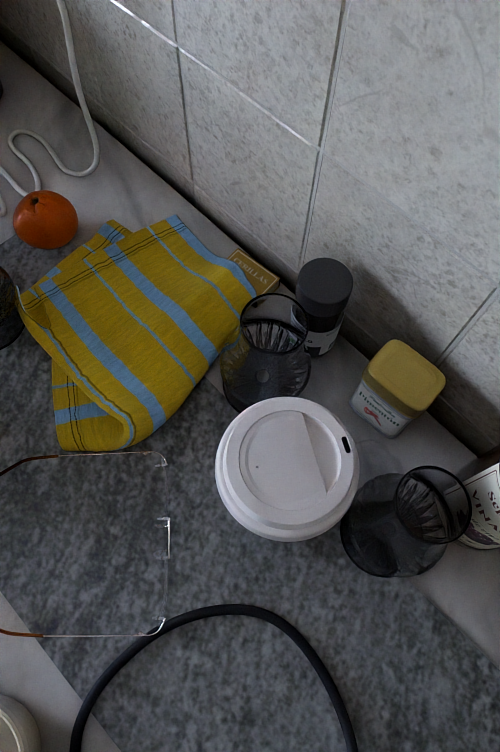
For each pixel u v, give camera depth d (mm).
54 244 503
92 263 509
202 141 469
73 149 580
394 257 376
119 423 445
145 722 371
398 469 448
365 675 384
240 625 397
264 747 366
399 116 290
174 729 369
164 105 476
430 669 386
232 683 381
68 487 434
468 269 328
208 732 369
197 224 542
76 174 559
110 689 378
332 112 326
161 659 387
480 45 229
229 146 441
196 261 515
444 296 363
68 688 381
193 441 451
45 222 484
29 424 454
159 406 444
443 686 382
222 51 365
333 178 369
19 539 418
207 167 494
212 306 477
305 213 424
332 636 395
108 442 437
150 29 411
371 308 444
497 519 334
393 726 372
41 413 458
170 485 436
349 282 399
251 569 412
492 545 381
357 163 340
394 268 384
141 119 529
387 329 446
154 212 547
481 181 278
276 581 409
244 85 372
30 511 426
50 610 398
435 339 404
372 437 458
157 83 459
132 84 494
